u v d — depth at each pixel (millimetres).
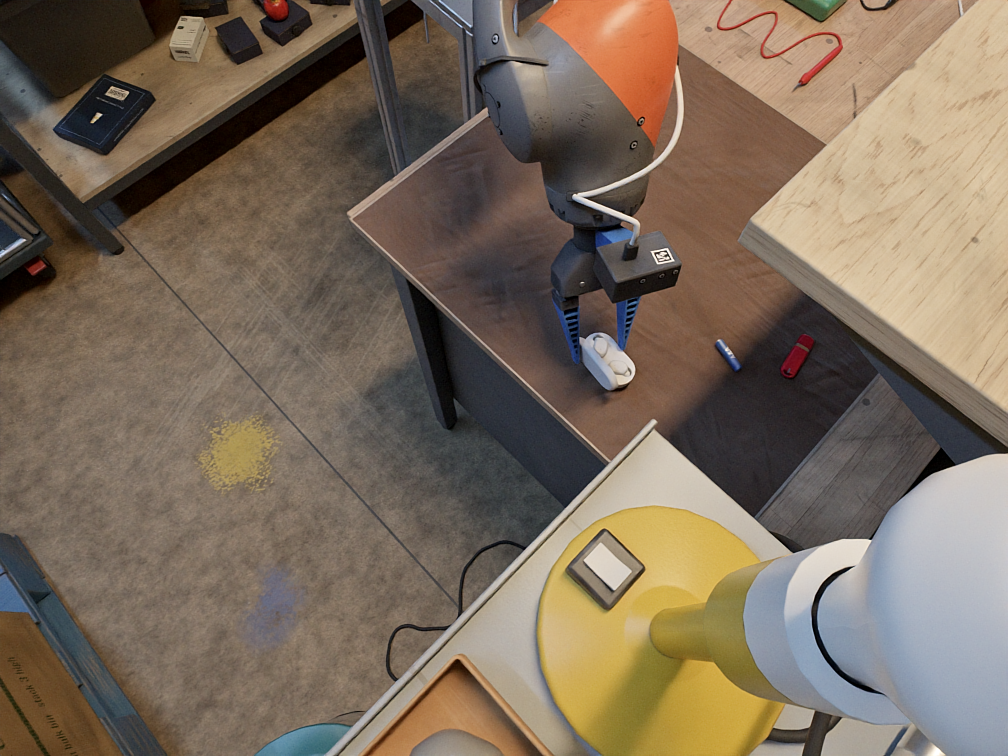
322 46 1931
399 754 345
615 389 797
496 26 531
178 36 1848
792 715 354
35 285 1877
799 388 798
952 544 98
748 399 792
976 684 91
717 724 336
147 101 1799
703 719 336
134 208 1977
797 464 762
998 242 338
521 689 359
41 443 1701
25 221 1628
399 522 1626
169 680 1492
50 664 1339
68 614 1539
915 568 102
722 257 867
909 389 376
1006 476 101
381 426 1719
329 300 1860
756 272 859
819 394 795
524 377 803
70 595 1561
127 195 1995
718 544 372
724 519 393
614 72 520
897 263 333
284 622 1538
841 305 336
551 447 1179
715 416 784
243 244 1929
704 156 930
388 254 869
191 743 1445
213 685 1488
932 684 97
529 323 831
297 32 1900
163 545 1604
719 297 845
